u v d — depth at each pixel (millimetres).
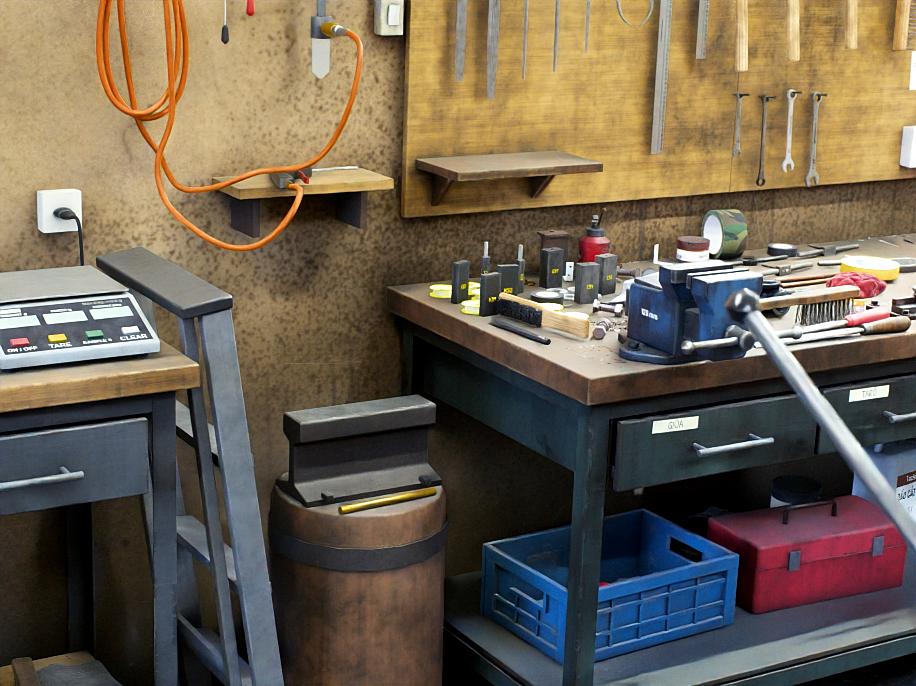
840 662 3440
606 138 3655
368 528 3052
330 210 3397
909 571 3830
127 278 2948
